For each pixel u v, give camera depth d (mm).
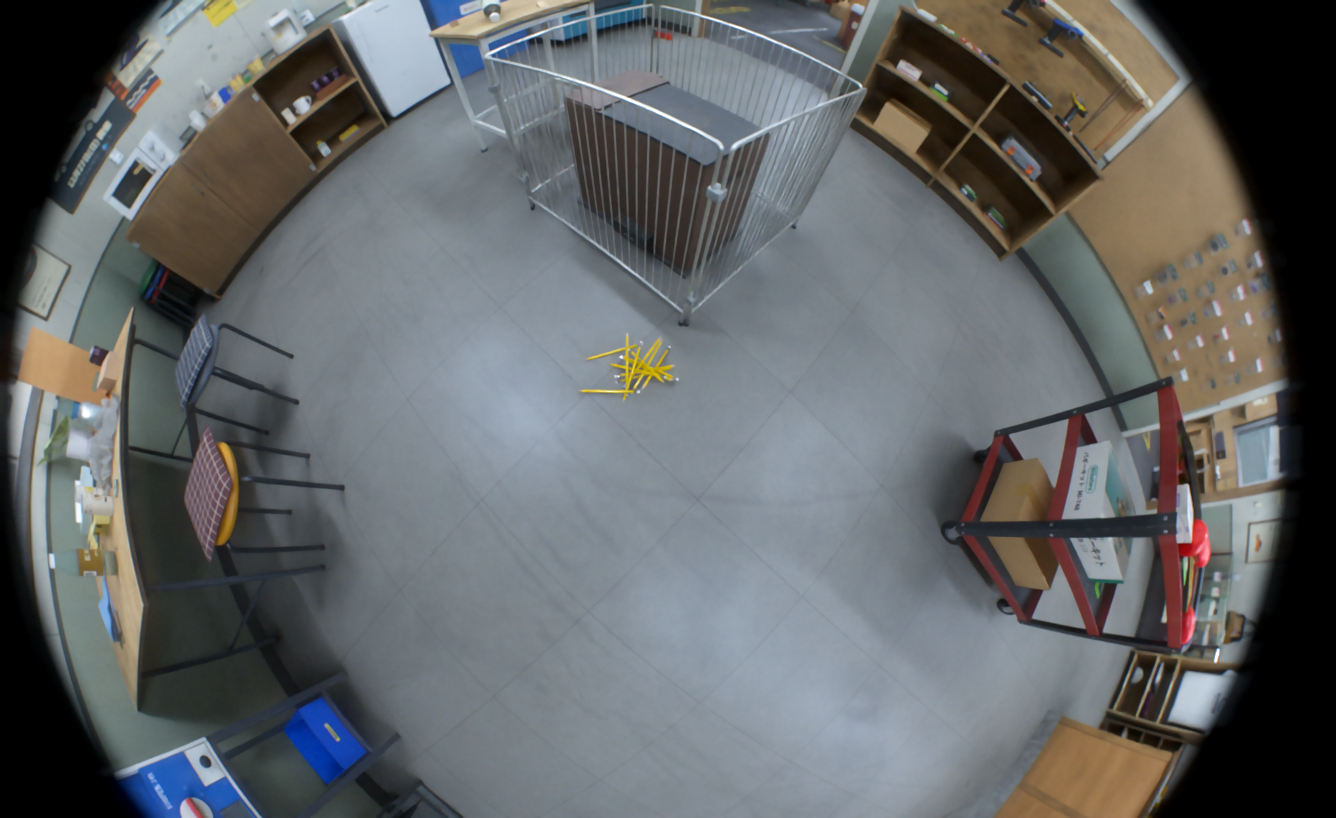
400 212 1182
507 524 918
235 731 244
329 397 981
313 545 810
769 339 1069
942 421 1030
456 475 942
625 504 943
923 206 1307
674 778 741
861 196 1274
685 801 715
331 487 850
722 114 732
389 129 1379
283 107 859
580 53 1568
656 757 762
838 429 1009
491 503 929
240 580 482
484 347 1035
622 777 738
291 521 867
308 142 1197
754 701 813
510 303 1073
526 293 1082
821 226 1202
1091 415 1091
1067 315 1195
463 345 1035
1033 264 1243
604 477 958
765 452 986
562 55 1562
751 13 2022
